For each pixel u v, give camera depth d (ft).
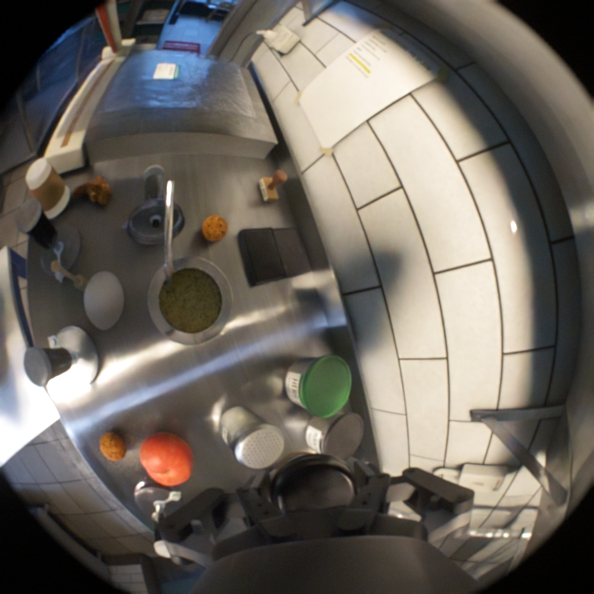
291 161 1.376
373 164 0.986
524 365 0.544
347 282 1.369
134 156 0.796
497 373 0.675
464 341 0.828
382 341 1.251
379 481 0.251
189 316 0.637
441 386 0.960
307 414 1.269
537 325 0.488
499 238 0.599
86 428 0.442
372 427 1.386
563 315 0.358
